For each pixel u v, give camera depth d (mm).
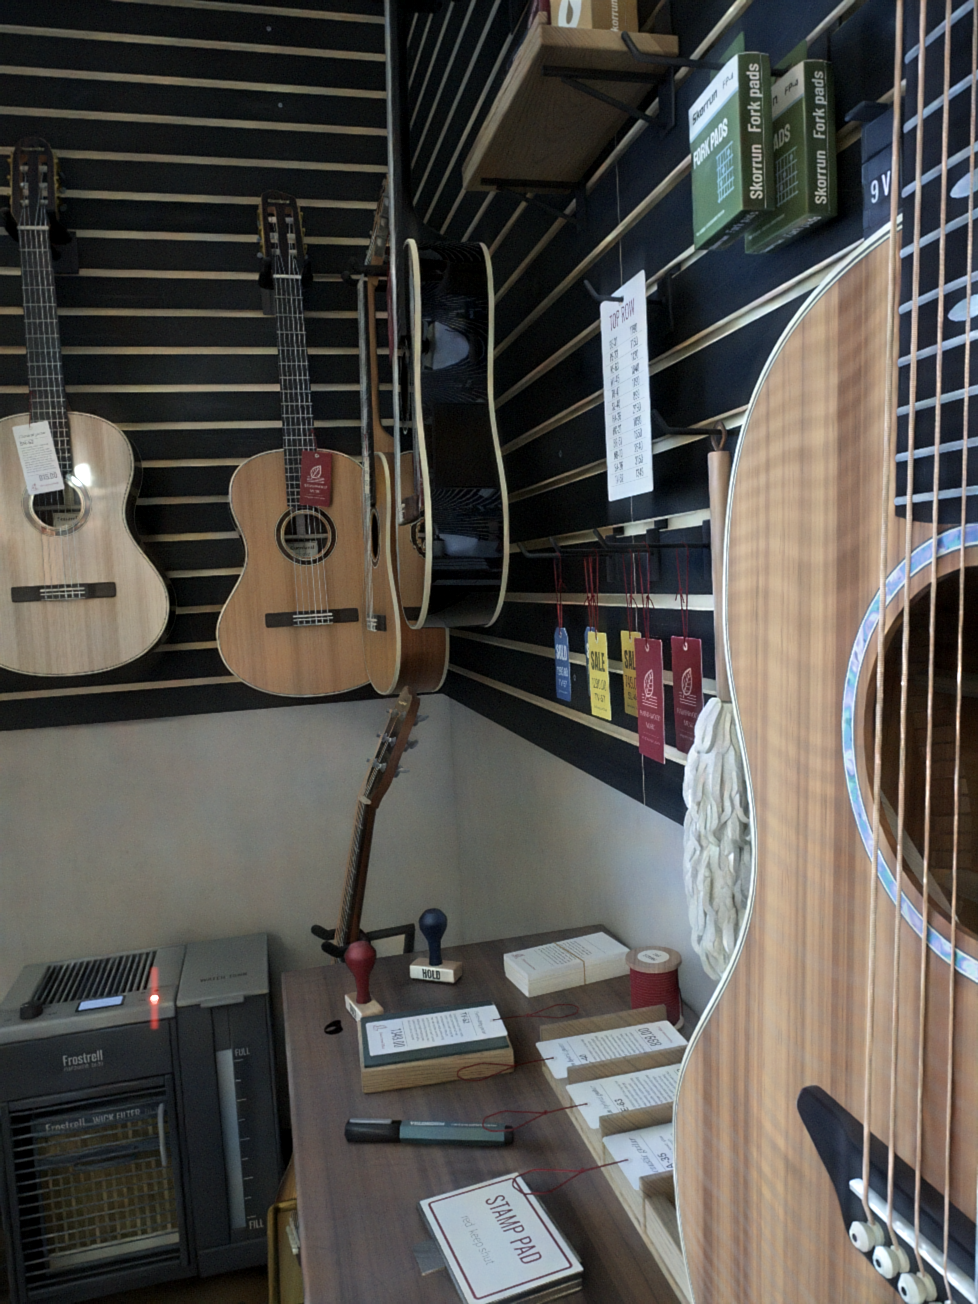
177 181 1925
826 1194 318
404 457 1271
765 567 342
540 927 1545
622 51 803
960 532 247
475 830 1984
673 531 906
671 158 852
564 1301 577
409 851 2156
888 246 271
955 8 234
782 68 630
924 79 246
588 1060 799
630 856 1131
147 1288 1787
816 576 311
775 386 331
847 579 295
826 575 306
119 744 1988
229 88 1938
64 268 1883
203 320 1955
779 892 340
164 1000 1704
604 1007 961
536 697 1451
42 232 1716
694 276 827
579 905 1337
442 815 2169
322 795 2099
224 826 2052
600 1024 850
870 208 507
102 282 1904
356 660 1892
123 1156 1750
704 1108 405
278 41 1955
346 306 2023
